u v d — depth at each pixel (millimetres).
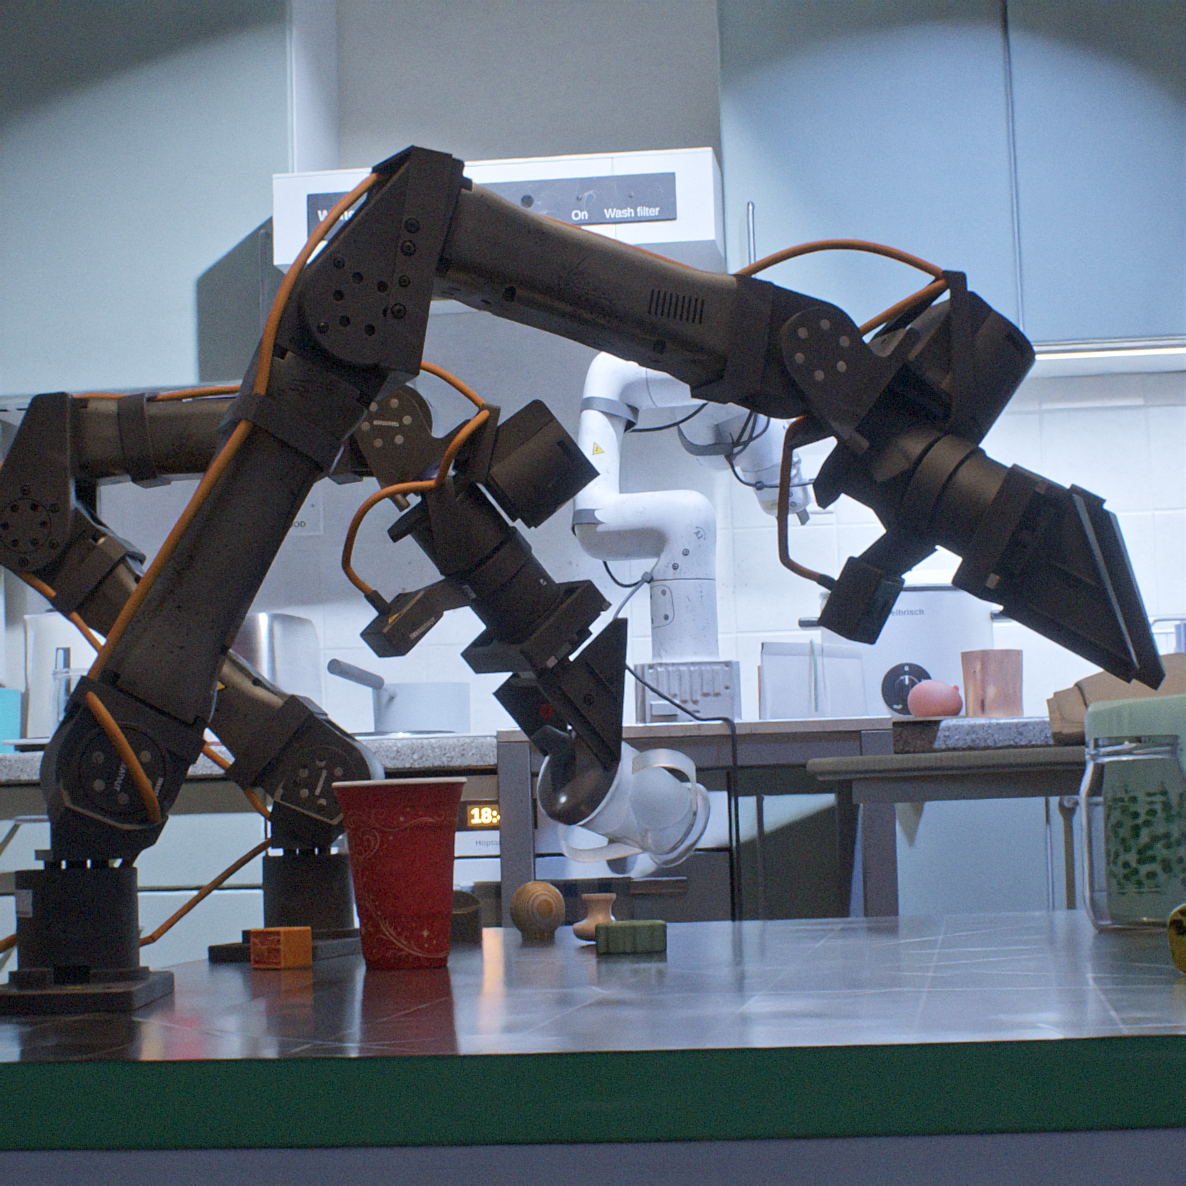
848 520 4387
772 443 3861
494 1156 1075
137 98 4246
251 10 4235
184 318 4212
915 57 4112
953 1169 1054
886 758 2587
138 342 4218
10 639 4538
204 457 2008
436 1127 1068
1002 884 3754
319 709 2022
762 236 4119
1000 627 4348
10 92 4271
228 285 4208
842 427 1599
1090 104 4077
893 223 4098
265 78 4225
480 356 4474
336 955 1940
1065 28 4089
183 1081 1081
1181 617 3850
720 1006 1295
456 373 4477
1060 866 3747
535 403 1988
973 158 4091
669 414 4433
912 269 4090
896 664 4058
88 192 4244
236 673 1997
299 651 4212
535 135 4497
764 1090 1055
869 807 3401
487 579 1993
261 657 4126
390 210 1526
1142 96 4069
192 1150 1089
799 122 4125
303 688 4218
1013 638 4344
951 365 1626
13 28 4278
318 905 1974
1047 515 1585
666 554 3566
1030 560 1573
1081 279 4060
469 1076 1068
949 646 4064
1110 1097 1039
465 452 2026
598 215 4002
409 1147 1079
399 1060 1072
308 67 4333
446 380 1994
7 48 4277
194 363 4205
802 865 3787
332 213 1558
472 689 4437
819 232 4110
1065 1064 1042
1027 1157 1051
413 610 1973
